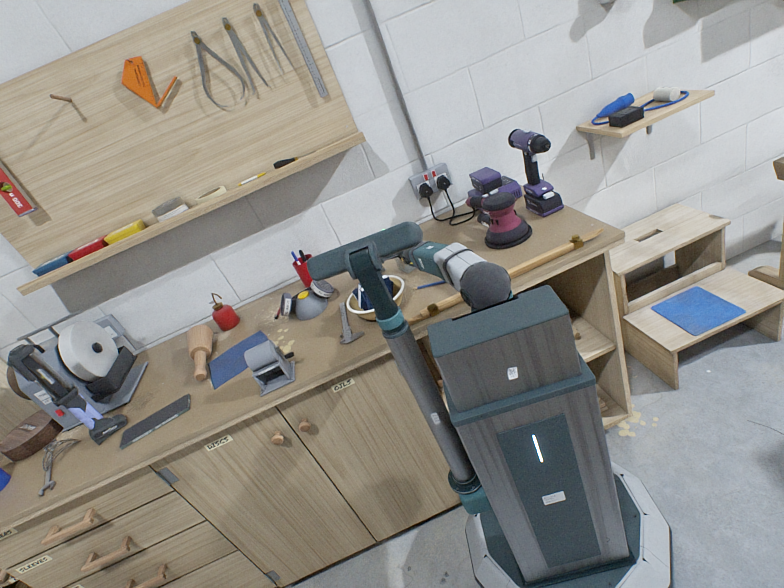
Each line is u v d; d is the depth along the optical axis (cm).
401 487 143.8
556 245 121.6
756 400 153.8
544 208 135.7
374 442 132.2
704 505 133.3
